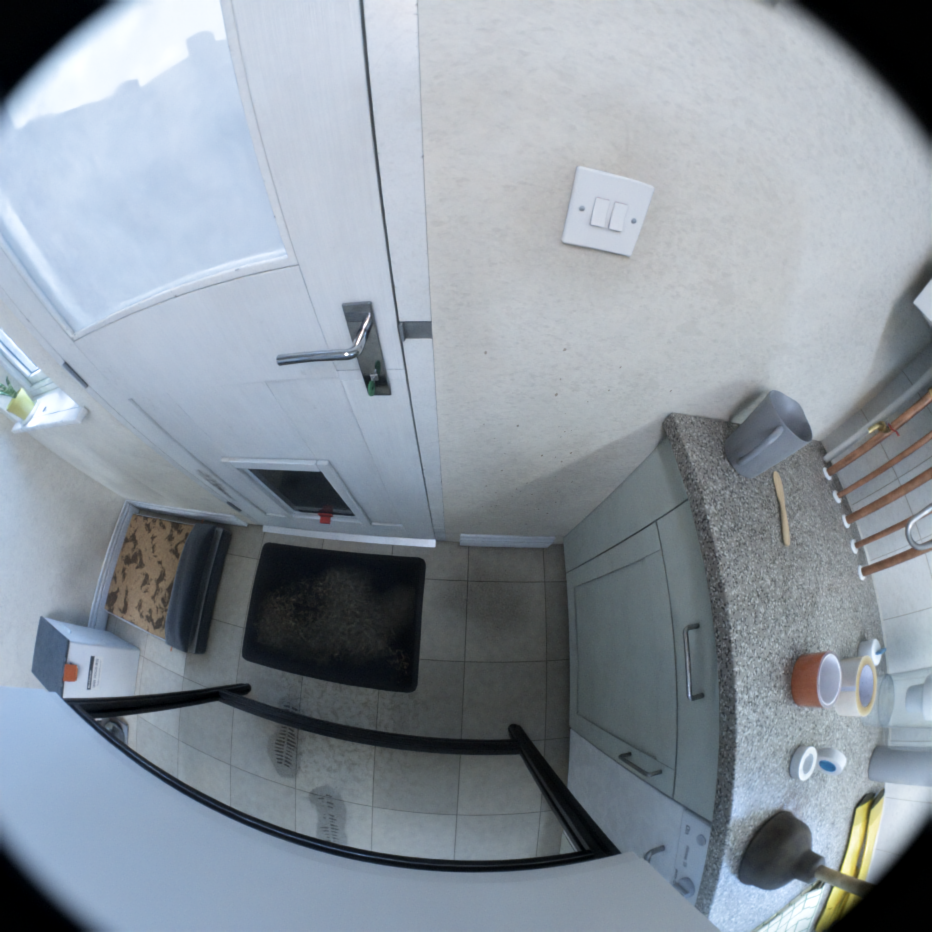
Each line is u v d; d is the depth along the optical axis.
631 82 0.102
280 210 0.227
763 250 0.195
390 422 0.572
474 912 0.129
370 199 0.229
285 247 0.268
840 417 0.382
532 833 0.674
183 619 0.902
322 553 1.242
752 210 0.163
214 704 0.877
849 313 0.197
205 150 0.155
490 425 0.567
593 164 0.181
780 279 0.215
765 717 0.221
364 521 1.092
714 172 0.148
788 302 0.236
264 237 0.262
